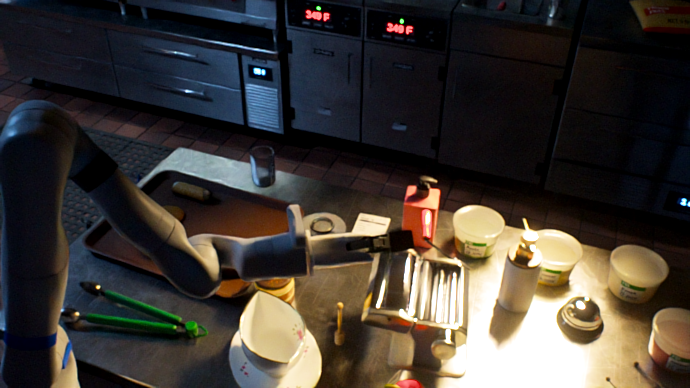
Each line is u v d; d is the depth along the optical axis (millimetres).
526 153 3033
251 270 1036
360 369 1312
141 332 1387
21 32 3784
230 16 3234
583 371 1309
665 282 1511
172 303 1454
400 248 1065
